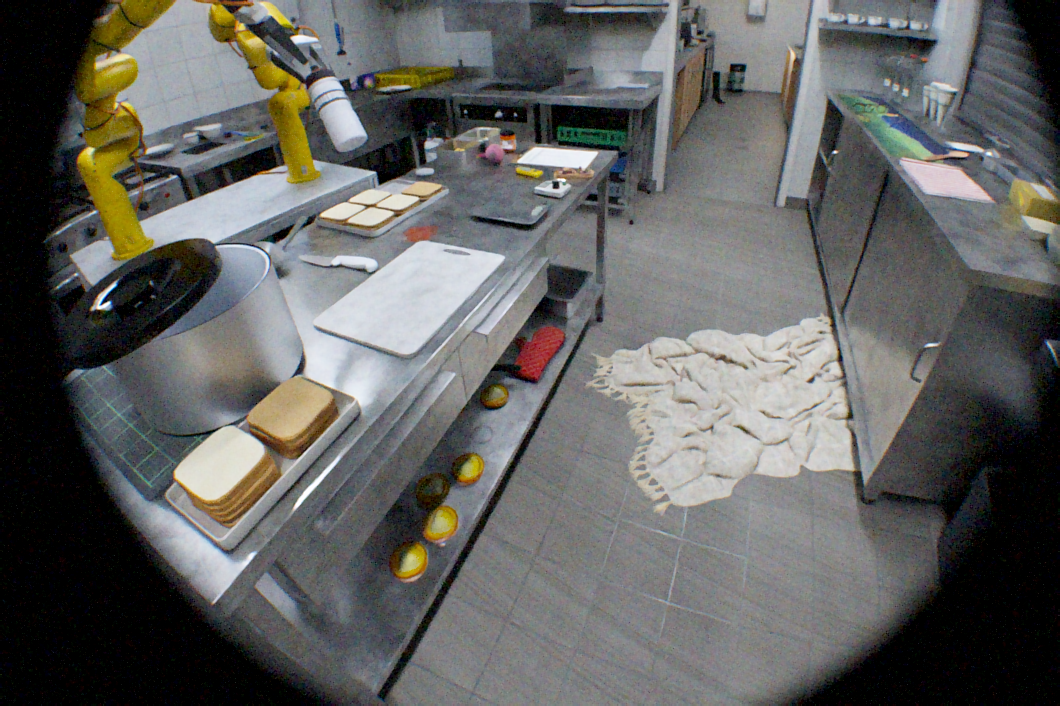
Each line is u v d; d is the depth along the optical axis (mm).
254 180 1601
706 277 2611
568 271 2110
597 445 1640
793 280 2558
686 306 2371
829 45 2819
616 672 1008
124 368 561
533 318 1937
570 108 3732
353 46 3581
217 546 491
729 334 2138
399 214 1333
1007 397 993
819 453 1543
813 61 2916
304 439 607
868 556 1207
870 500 1358
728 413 1724
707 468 1514
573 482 1510
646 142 3626
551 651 1059
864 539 1257
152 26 2142
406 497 1225
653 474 1522
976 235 1040
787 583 1173
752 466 1506
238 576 463
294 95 1473
